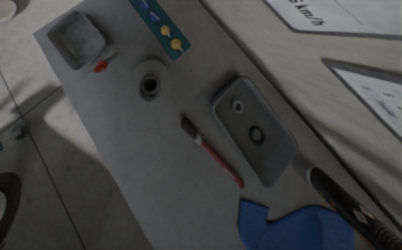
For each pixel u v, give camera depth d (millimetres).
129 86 328
